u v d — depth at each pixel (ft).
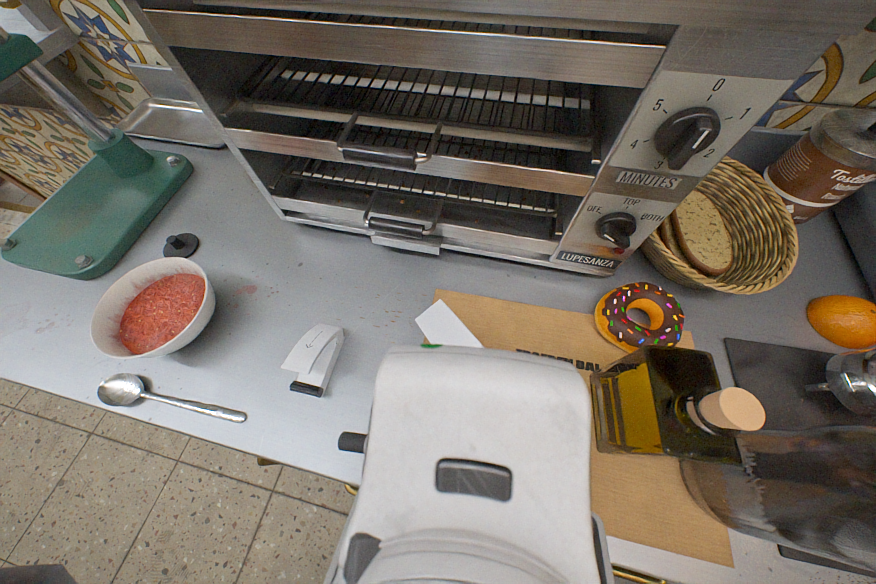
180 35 0.864
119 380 1.294
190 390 1.276
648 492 1.040
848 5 0.524
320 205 1.412
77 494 3.669
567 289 1.425
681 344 1.269
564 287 1.430
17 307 1.496
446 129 1.129
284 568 3.274
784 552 0.952
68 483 3.727
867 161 1.196
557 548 0.273
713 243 1.380
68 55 2.248
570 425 0.278
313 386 1.192
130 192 1.737
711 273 1.327
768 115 1.551
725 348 1.270
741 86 0.664
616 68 0.690
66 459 3.852
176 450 3.851
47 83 1.411
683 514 1.009
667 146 0.777
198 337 1.385
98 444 3.919
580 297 1.403
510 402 0.283
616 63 0.682
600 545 0.384
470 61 0.748
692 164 0.837
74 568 3.344
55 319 1.457
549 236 1.449
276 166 1.439
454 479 0.280
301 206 1.455
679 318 1.193
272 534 3.415
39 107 2.236
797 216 1.468
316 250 1.585
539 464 0.278
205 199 1.788
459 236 1.367
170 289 1.397
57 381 1.316
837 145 1.229
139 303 1.369
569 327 1.323
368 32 0.745
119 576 3.297
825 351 1.248
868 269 1.343
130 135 2.070
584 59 0.690
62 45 2.027
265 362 1.319
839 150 1.229
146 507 3.581
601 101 1.041
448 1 0.647
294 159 1.554
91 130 1.600
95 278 1.558
